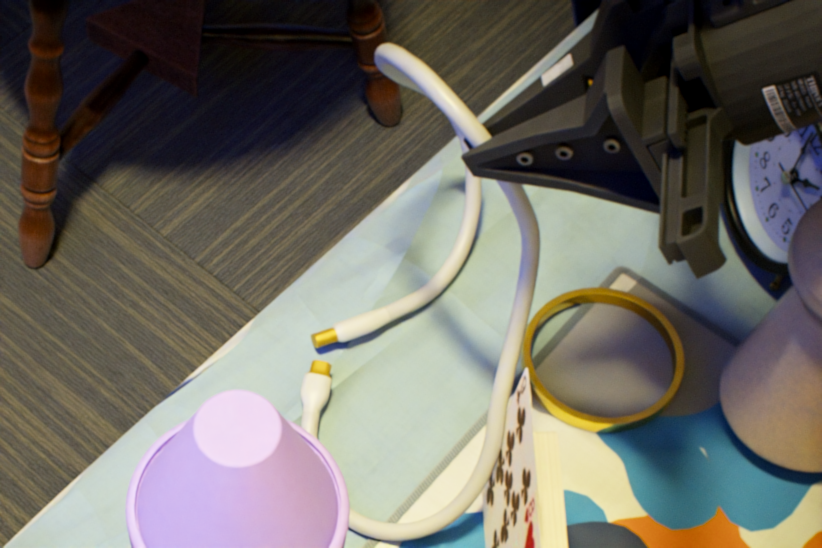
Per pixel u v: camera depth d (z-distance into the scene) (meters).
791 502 0.792
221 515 0.588
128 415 1.584
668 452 0.803
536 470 0.696
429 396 0.818
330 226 1.680
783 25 0.578
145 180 1.703
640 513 0.789
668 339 0.825
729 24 0.587
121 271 1.655
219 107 1.745
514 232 0.856
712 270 0.575
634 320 0.836
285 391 0.813
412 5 1.806
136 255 1.663
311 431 0.795
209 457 0.575
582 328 0.833
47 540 0.782
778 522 0.787
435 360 0.826
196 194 1.696
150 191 1.697
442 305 0.837
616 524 0.786
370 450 0.804
